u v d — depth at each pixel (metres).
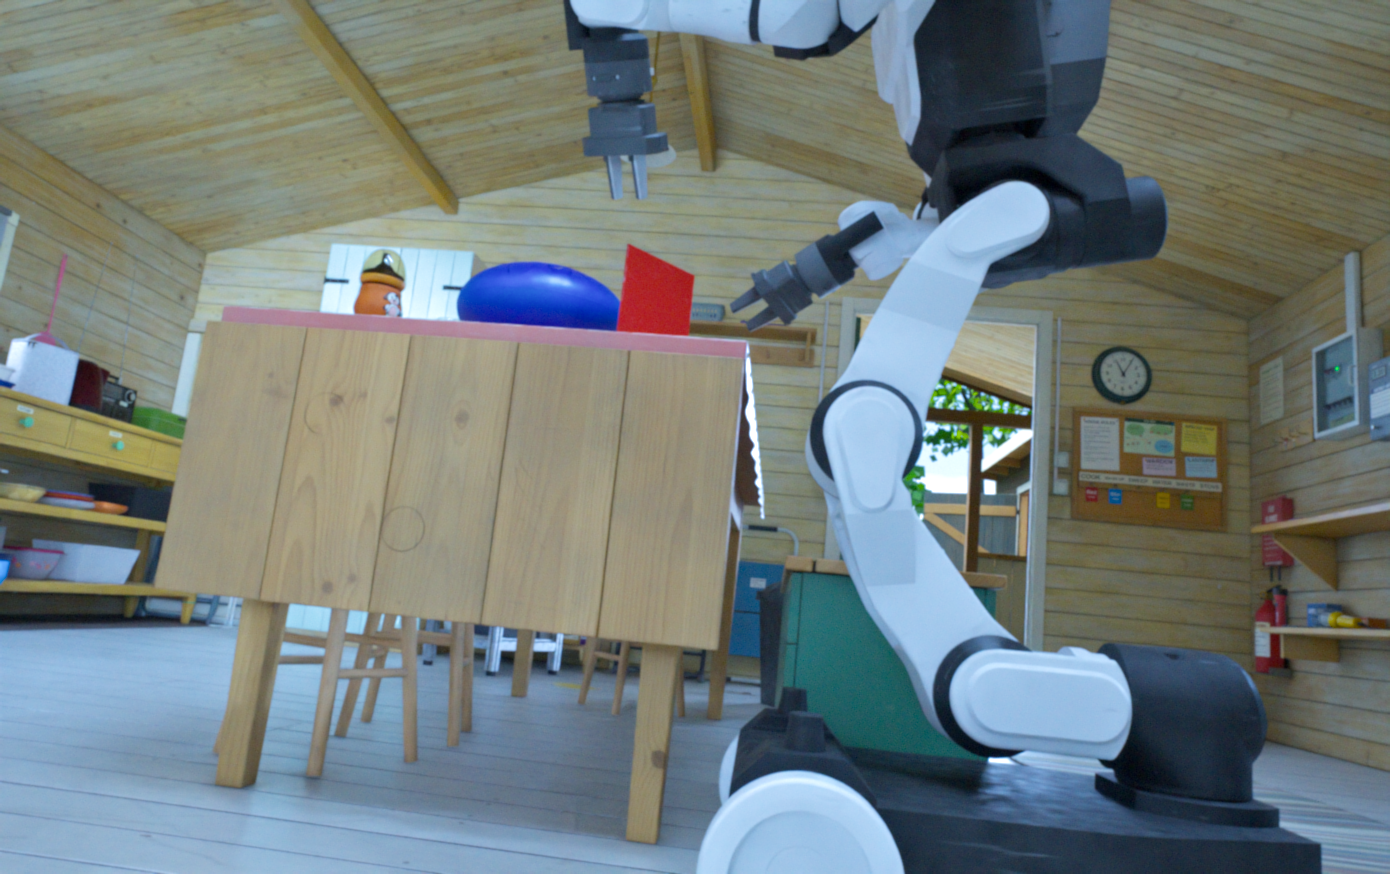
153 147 4.272
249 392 1.405
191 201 4.778
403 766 1.732
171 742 1.723
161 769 1.501
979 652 1.085
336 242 5.280
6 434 3.509
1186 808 1.024
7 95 3.760
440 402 1.374
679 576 1.294
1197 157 3.647
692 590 1.289
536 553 1.319
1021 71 1.196
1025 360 6.483
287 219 5.137
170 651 3.309
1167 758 1.057
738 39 1.135
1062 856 0.907
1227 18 2.933
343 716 1.954
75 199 4.347
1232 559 4.514
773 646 3.625
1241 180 3.678
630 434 1.339
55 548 4.077
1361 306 3.780
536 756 1.987
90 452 3.943
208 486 1.383
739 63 4.271
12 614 4.164
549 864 1.205
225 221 5.036
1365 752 3.524
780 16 1.090
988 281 1.261
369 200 5.099
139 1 3.397
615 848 1.315
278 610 1.488
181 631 4.202
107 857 1.049
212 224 5.041
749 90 4.464
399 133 4.423
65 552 4.069
